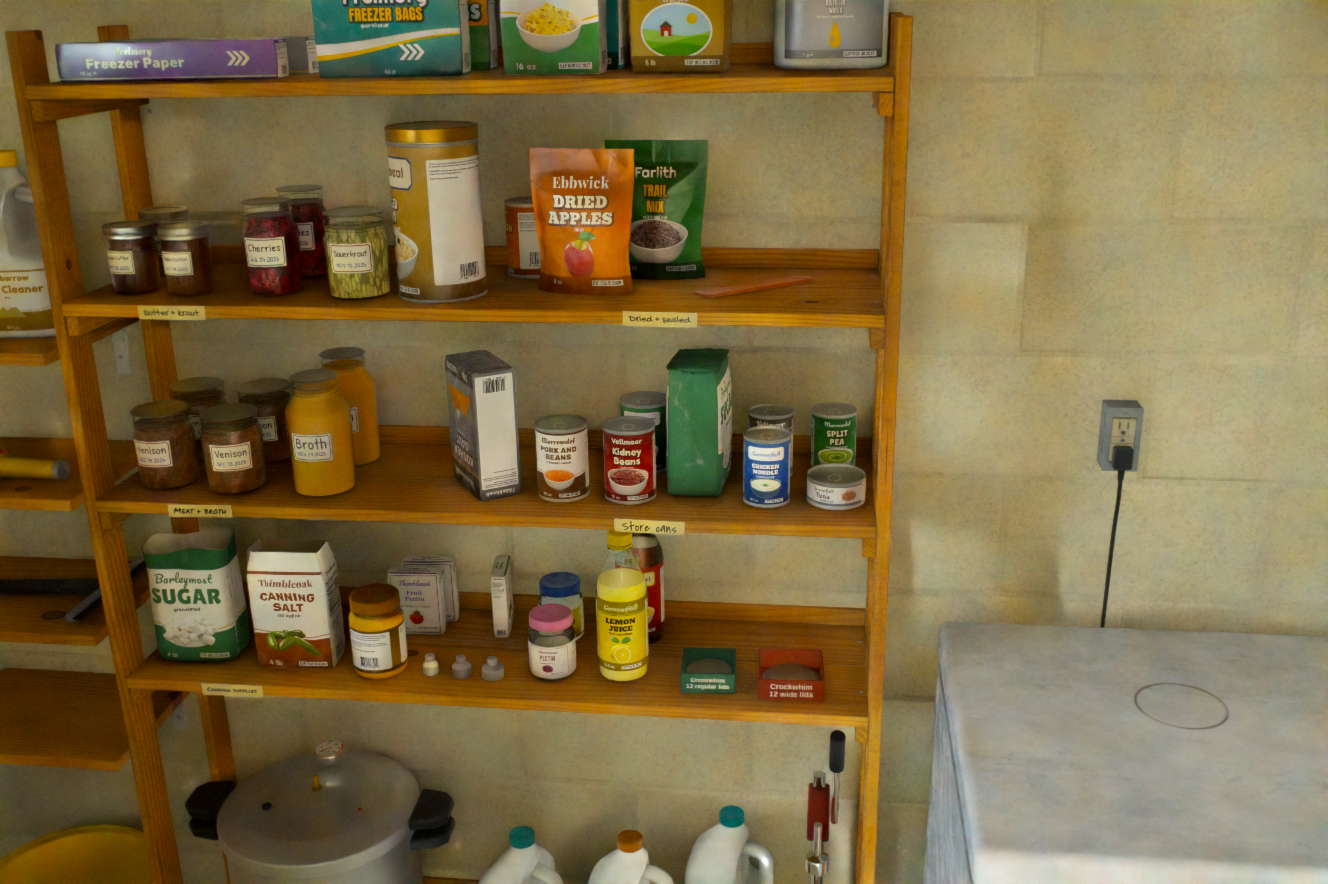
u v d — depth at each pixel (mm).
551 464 1876
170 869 2185
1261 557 2044
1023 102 1861
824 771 2266
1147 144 1859
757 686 1975
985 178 1903
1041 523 2067
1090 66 1834
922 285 1966
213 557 2010
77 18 1992
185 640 2056
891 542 2109
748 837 2296
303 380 1885
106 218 2098
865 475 1865
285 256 1833
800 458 2053
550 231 1807
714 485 1890
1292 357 1935
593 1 1685
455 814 2394
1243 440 1982
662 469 2006
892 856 2307
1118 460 1950
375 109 1981
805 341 2017
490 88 1656
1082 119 1859
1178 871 1405
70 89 1726
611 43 1803
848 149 1914
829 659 2051
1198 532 2039
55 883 2439
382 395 2140
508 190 1997
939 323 1982
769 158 1932
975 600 2125
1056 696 1740
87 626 2066
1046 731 1659
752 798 2303
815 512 1841
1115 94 1842
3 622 2083
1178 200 1878
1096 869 1416
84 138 2055
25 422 2236
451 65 1728
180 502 1916
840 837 2307
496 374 1851
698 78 1621
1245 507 2016
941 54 1853
